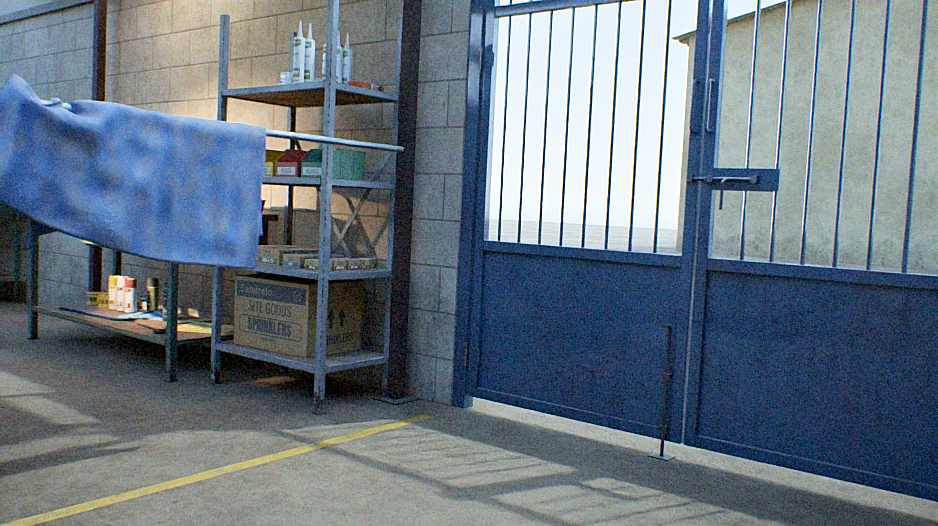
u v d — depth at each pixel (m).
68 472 2.559
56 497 2.346
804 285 2.741
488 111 3.518
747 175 2.834
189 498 2.395
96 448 2.812
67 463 2.642
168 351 3.853
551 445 3.126
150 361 4.311
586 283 3.261
